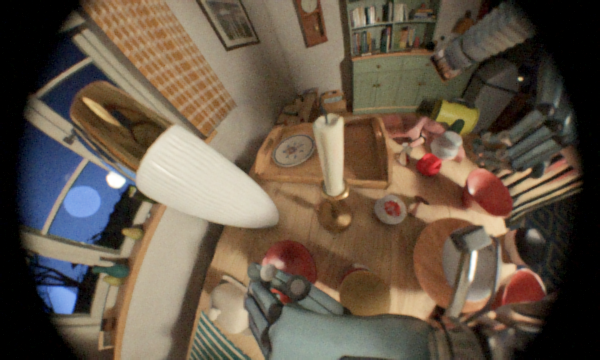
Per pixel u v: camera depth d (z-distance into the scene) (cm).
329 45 114.0
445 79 16.4
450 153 15.7
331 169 9.5
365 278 12.6
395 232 21.0
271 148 46.5
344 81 152.6
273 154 45.4
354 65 104.4
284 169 41.0
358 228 24.3
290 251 24.1
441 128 22.7
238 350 15.6
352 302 11.6
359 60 98.1
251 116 96.0
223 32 52.0
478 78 46.6
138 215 39.4
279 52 124.9
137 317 20.1
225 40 55.7
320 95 183.2
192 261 52.5
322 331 5.1
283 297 17.4
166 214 43.0
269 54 106.3
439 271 10.1
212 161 10.5
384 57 86.7
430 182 22.5
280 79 135.1
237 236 33.8
